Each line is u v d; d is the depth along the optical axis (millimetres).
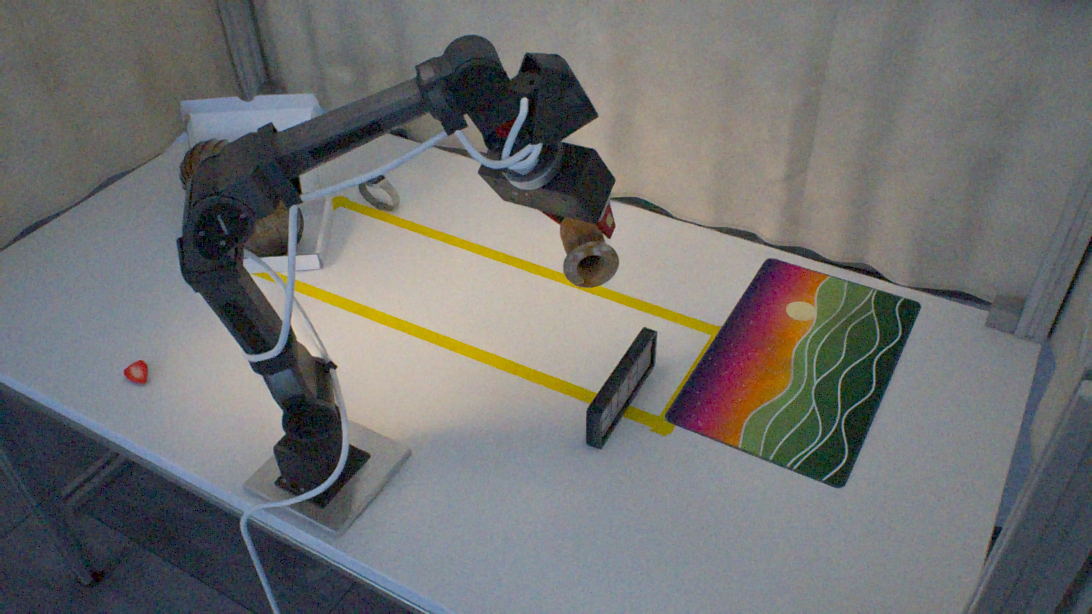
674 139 1501
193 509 2054
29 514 2057
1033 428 1191
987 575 596
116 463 1866
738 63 1365
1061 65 1156
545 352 1341
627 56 1458
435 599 1045
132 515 2046
